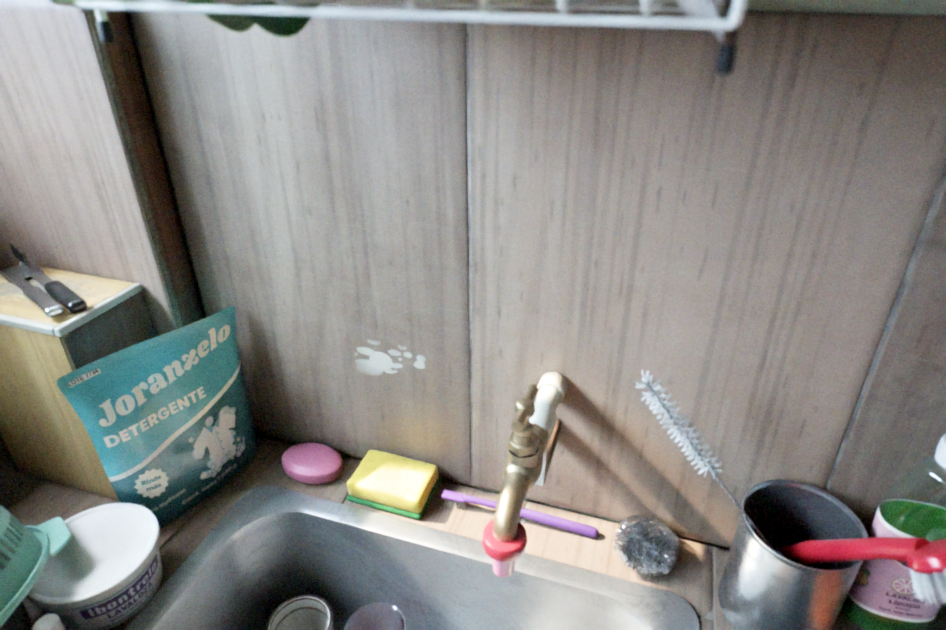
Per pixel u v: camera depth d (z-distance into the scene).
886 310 0.491
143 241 0.647
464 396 0.670
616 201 0.517
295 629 0.726
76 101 0.587
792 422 0.563
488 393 0.658
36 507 0.702
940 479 0.544
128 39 0.582
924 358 0.499
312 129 0.574
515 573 0.631
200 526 0.679
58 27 0.554
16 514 0.693
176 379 0.649
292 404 0.763
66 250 0.691
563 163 0.515
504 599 0.651
